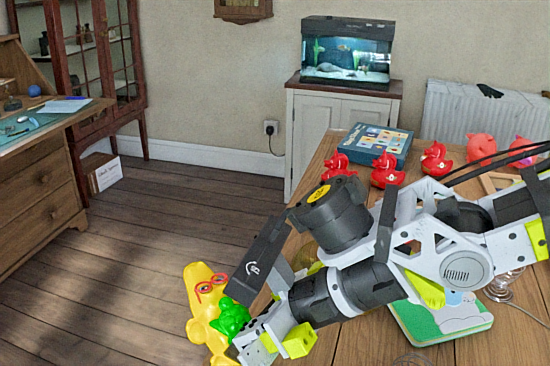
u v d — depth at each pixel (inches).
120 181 104.75
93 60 103.02
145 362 55.30
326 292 15.39
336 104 80.83
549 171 12.55
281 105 98.79
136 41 99.02
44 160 70.88
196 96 104.71
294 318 16.29
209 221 88.38
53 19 71.67
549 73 75.87
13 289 67.19
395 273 13.90
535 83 77.82
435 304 14.40
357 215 14.01
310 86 80.30
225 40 95.44
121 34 92.89
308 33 76.72
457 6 76.47
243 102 101.49
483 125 81.14
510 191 13.18
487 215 13.48
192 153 112.22
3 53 70.27
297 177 91.11
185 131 110.61
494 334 23.14
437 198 37.83
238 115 103.55
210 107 104.94
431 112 83.81
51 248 78.55
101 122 91.57
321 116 83.08
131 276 71.96
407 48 83.71
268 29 91.16
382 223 12.84
